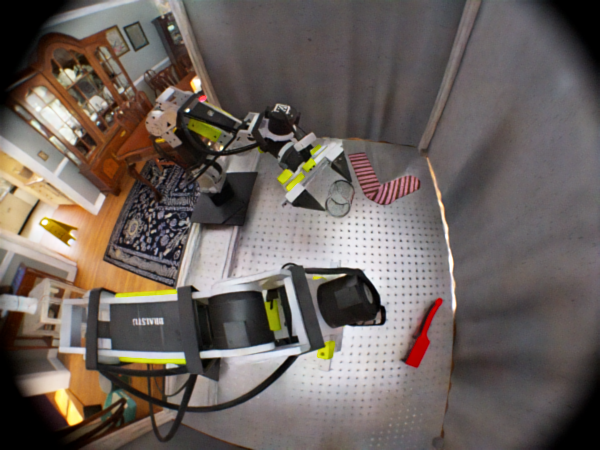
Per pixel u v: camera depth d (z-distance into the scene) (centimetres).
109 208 192.4
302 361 49.5
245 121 45.0
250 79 61.6
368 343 50.6
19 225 204.4
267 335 16.3
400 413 38.6
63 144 105.2
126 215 181.7
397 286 57.3
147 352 12.6
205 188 63.3
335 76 59.9
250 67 56.9
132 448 19.2
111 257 157.7
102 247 165.2
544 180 20.9
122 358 11.3
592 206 11.5
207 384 43.4
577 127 12.1
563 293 15.2
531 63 16.7
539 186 22.3
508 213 32.5
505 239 32.7
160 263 152.3
